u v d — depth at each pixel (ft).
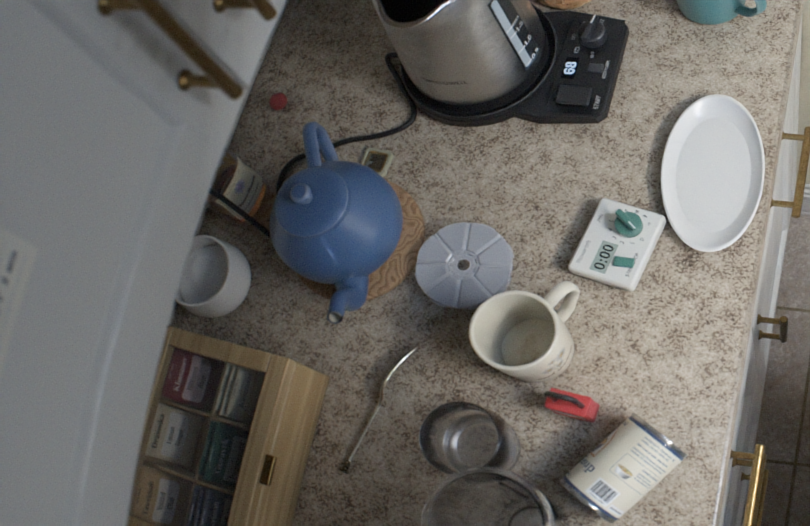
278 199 3.007
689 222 3.405
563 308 3.210
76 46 1.382
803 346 6.281
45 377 1.369
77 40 1.373
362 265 3.105
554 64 3.591
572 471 2.920
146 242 1.641
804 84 4.917
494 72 3.336
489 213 3.440
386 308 3.296
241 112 3.608
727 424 3.145
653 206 3.450
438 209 3.447
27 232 1.312
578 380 3.202
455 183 3.487
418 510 3.013
